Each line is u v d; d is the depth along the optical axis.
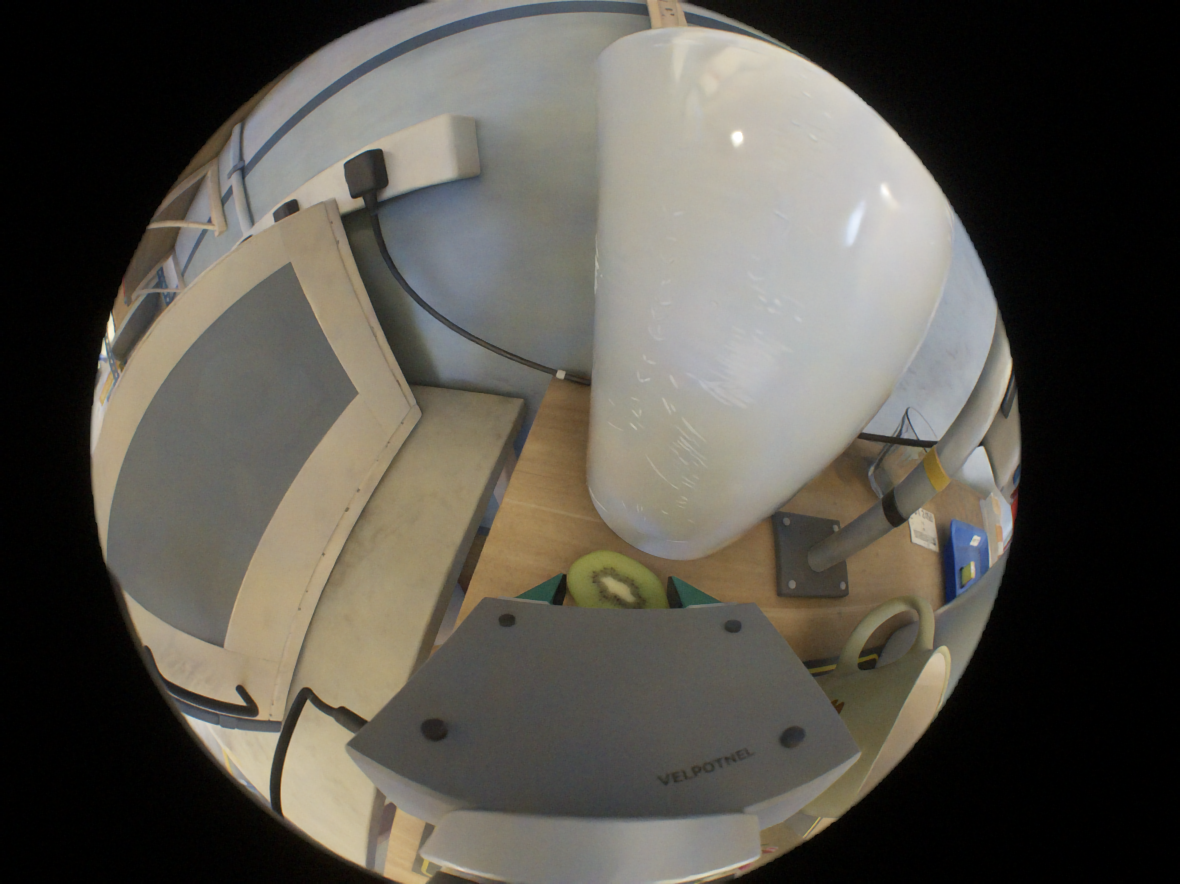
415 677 0.058
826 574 0.153
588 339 0.292
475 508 0.271
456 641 0.077
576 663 0.069
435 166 0.141
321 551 0.204
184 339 0.062
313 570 0.194
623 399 0.112
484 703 0.052
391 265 0.206
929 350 0.125
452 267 0.256
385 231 0.227
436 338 0.339
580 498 0.217
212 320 0.080
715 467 0.096
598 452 0.161
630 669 0.064
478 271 0.256
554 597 0.132
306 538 0.187
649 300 0.075
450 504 0.272
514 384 0.373
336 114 0.095
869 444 0.234
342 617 0.199
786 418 0.068
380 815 0.079
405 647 0.189
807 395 0.060
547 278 0.248
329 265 0.158
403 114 0.119
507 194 0.189
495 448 0.313
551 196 0.185
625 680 0.060
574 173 0.165
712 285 0.057
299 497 0.180
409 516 0.264
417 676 0.058
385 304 0.309
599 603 0.136
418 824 0.061
